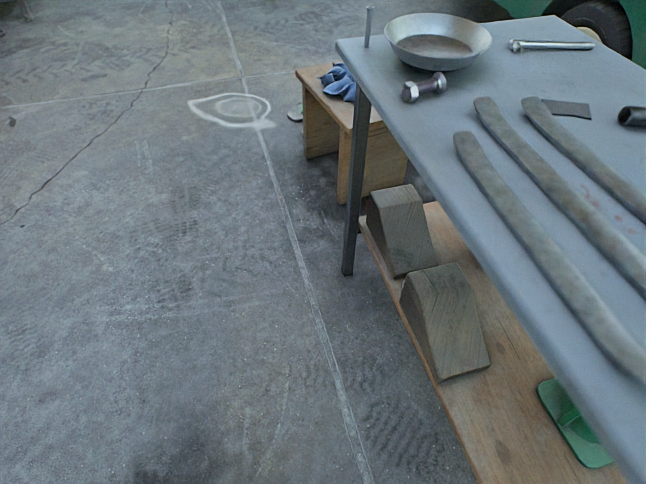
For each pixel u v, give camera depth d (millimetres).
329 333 976
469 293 711
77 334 967
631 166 455
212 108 1622
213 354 937
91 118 1566
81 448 805
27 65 1839
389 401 872
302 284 1068
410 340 966
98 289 1051
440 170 446
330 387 890
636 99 550
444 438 824
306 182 1335
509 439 638
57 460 790
